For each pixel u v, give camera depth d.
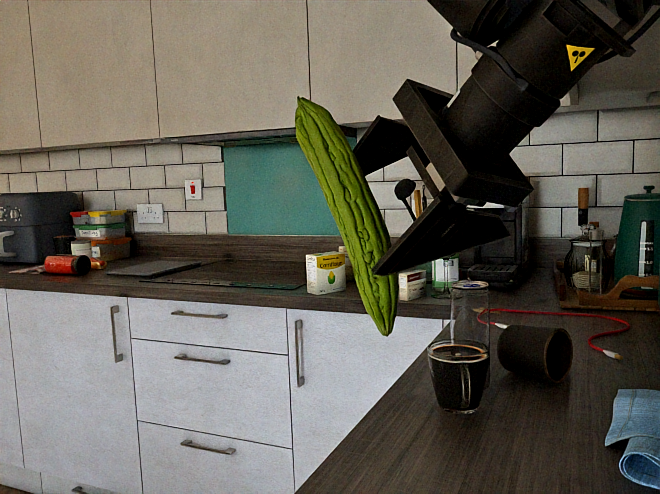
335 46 1.689
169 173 2.476
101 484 2.030
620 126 1.745
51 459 2.126
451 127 0.382
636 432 0.644
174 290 1.754
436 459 0.642
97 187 2.666
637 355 0.976
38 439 2.142
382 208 2.099
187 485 1.862
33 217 2.397
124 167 2.584
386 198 2.083
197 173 2.415
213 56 1.867
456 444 0.676
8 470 2.344
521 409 0.770
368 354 1.535
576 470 0.608
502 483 0.587
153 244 2.549
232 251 2.378
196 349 1.777
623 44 0.325
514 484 0.585
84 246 2.267
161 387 1.856
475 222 0.409
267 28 1.774
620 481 0.583
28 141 2.268
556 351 0.898
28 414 2.148
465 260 1.982
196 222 2.449
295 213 2.248
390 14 1.610
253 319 1.675
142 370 1.881
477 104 0.367
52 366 2.060
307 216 2.227
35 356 2.091
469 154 0.379
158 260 2.322
